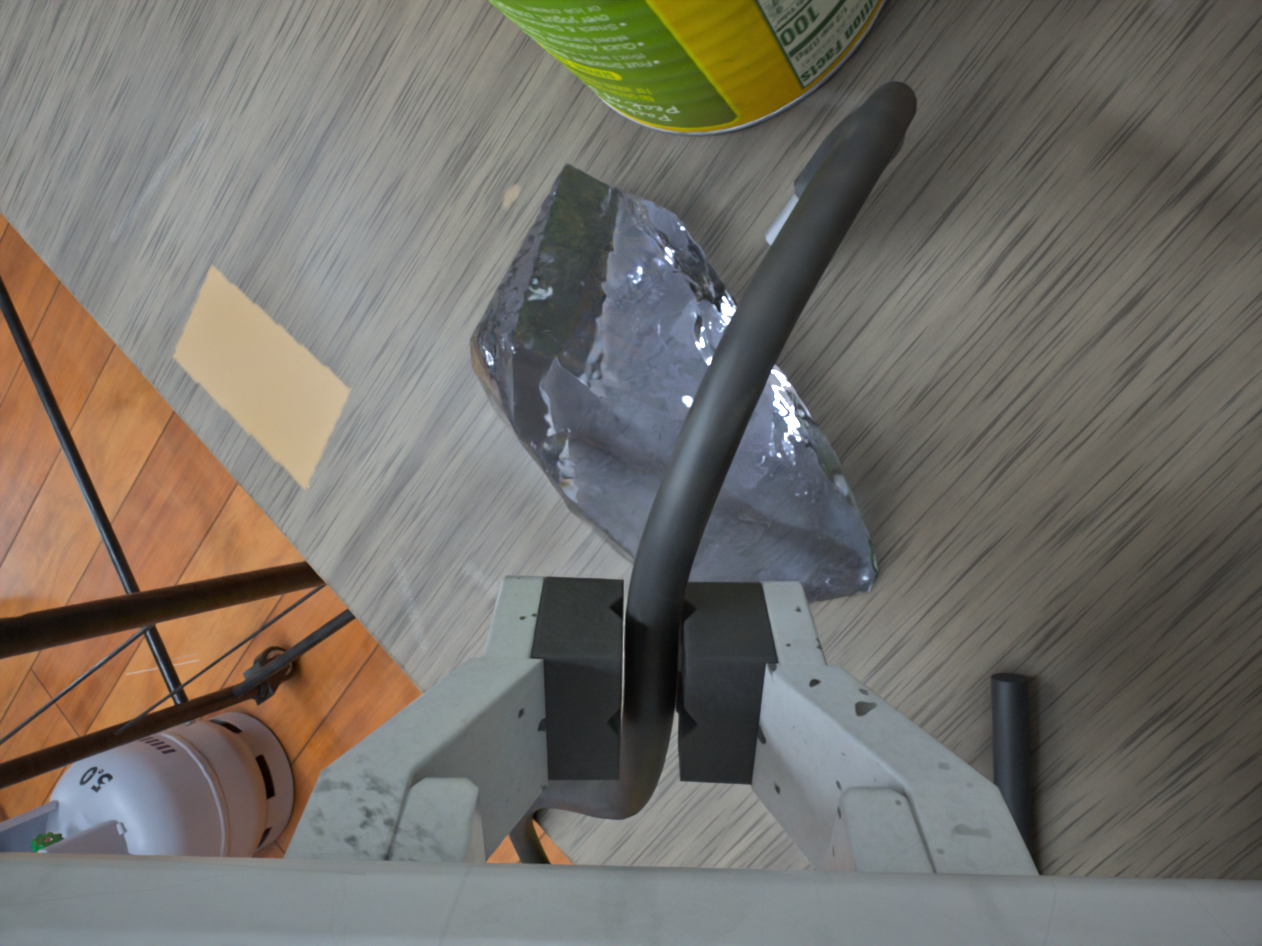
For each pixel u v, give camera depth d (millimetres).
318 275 223
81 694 1623
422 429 212
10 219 272
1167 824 151
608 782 123
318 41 219
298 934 50
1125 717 153
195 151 238
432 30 205
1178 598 149
